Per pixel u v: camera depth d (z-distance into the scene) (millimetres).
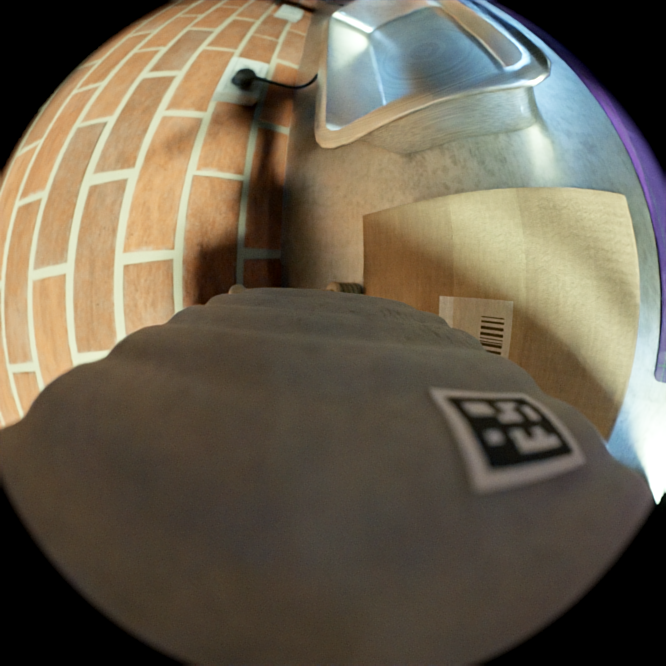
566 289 76
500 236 104
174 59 98
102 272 167
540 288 90
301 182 263
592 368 64
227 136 226
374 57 125
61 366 132
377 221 175
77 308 148
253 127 247
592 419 60
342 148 199
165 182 194
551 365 87
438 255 139
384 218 169
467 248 122
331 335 55
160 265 216
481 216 110
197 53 118
